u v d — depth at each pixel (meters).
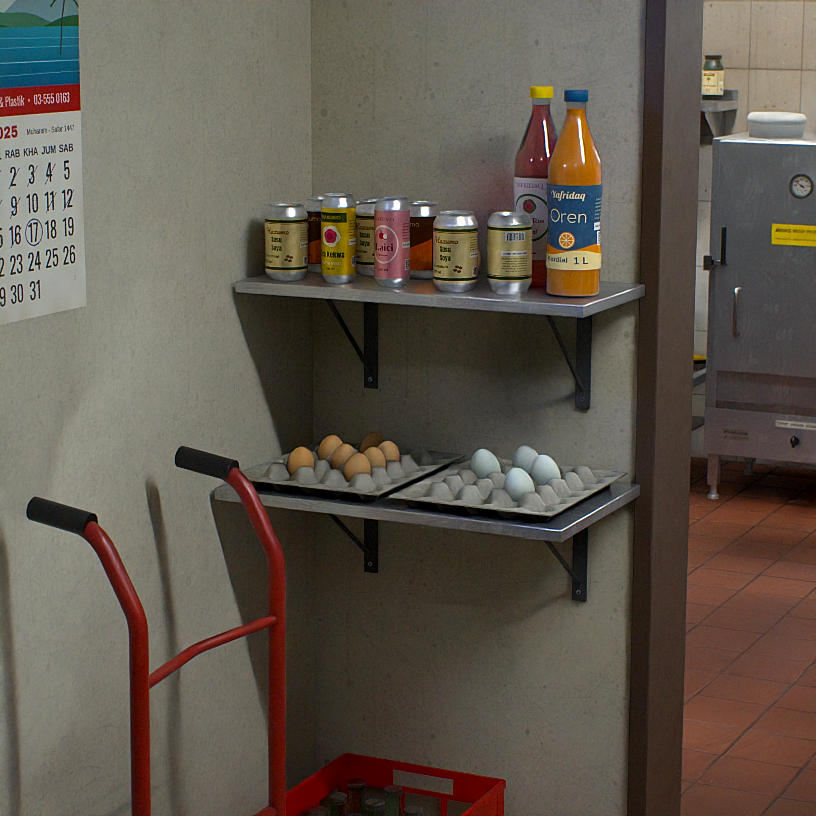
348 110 3.376
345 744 3.584
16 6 2.692
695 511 7.477
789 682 5.613
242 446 3.303
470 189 3.304
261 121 3.268
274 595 2.978
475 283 3.108
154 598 3.111
